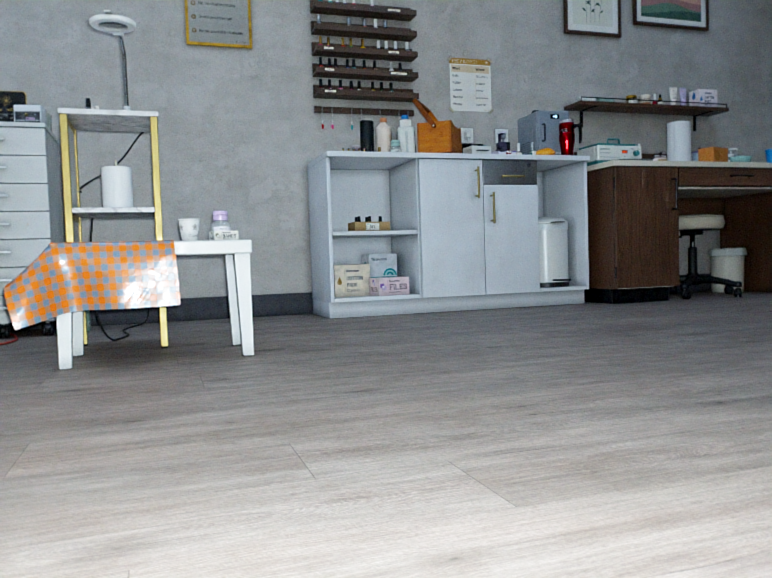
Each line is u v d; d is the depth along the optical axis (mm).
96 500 819
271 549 662
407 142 3680
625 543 649
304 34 3655
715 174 3804
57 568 635
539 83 4111
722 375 1494
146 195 3431
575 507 745
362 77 3718
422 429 1108
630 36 4303
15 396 1524
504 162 3546
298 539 684
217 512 766
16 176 2863
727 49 4547
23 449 1066
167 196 3463
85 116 2276
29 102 3253
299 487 842
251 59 3572
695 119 4474
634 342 2088
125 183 2395
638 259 3660
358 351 2092
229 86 3541
